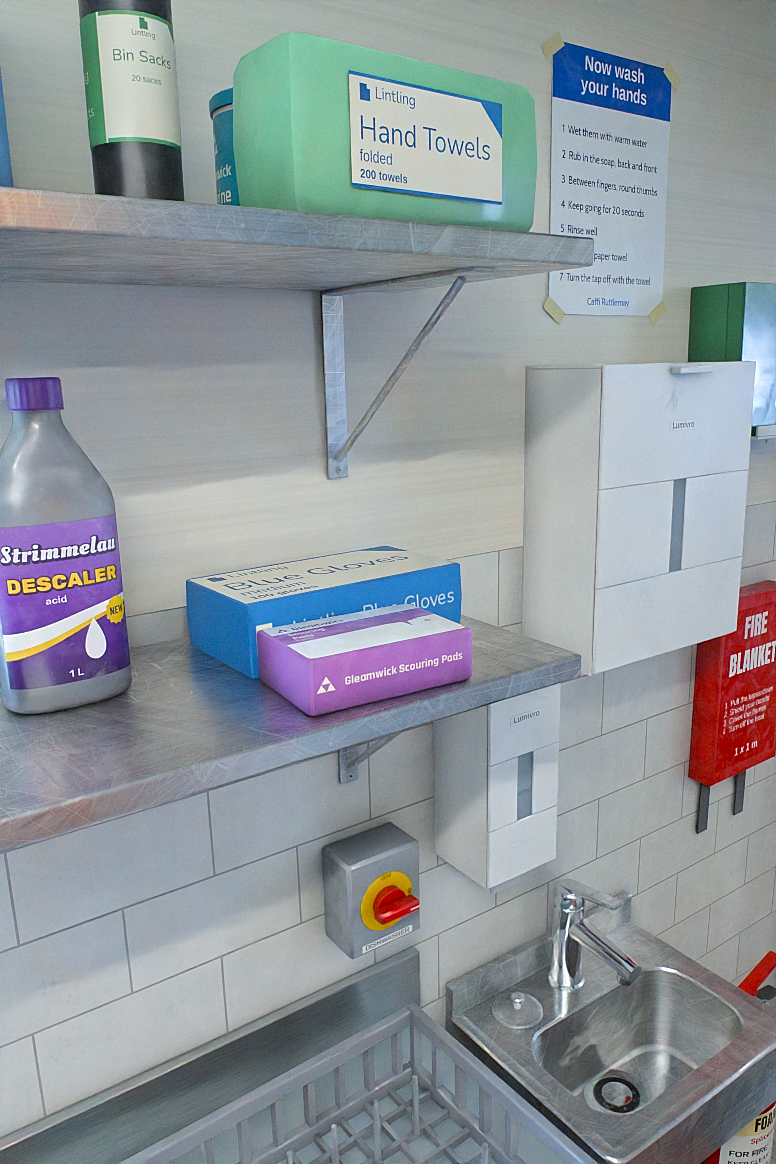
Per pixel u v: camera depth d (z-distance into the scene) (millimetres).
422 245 609
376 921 1001
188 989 945
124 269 652
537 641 824
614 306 1118
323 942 1041
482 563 1074
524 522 1098
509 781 1019
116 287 767
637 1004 1264
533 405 1053
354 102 580
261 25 796
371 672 674
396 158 608
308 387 893
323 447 916
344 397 913
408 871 1017
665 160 1123
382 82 590
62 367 754
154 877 896
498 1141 928
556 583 1068
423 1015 1006
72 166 729
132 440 801
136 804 564
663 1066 1242
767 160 1244
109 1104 899
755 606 1360
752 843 1574
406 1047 1091
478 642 825
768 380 1194
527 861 1064
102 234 489
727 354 1168
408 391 965
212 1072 967
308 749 633
